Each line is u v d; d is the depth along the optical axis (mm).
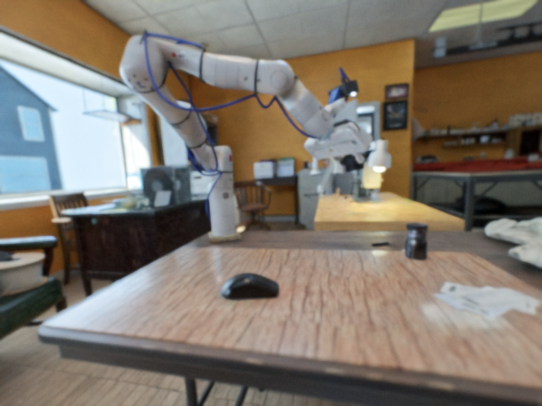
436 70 5494
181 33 3696
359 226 1083
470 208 2501
